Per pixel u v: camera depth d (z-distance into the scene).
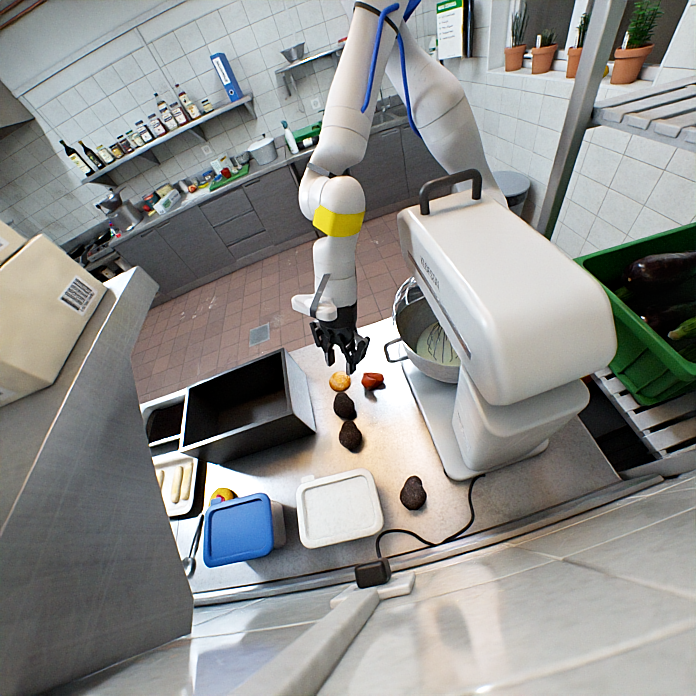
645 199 0.978
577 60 1.026
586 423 0.759
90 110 1.940
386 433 0.616
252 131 2.379
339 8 1.820
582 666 0.070
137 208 2.632
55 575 0.152
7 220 2.221
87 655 0.151
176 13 1.654
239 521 0.499
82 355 0.190
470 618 0.134
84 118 1.967
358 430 0.602
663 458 0.374
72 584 0.159
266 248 2.826
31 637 0.107
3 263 0.172
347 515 0.462
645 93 0.302
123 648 0.171
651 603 0.087
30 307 0.177
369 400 0.675
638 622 0.080
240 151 2.490
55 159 2.117
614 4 0.229
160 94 1.992
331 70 2.132
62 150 2.085
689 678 0.052
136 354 2.646
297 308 0.448
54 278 0.201
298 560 0.502
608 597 0.104
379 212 2.846
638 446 0.689
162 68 1.868
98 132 2.066
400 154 2.341
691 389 0.404
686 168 0.803
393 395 0.666
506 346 0.229
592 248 1.333
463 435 0.445
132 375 0.272
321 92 2.249
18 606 0.108
